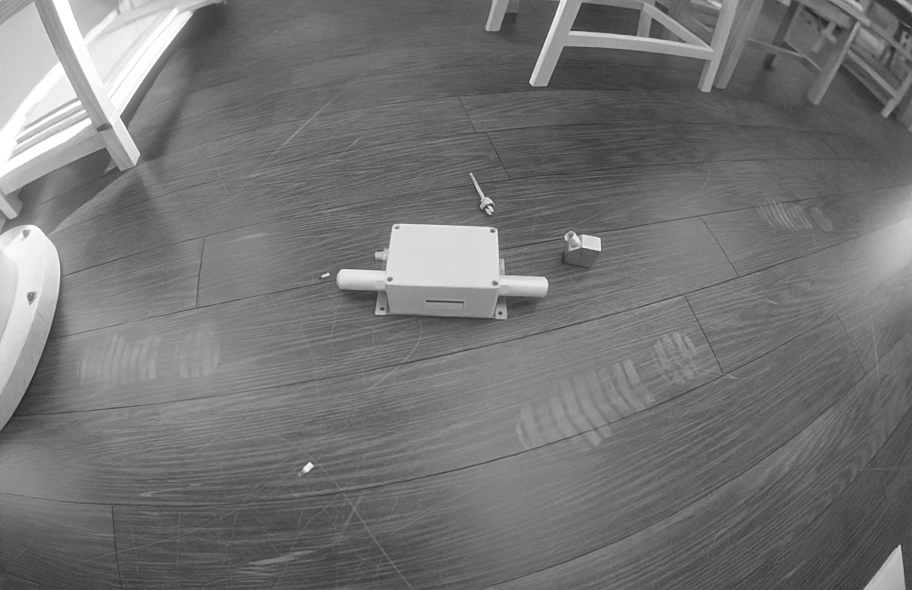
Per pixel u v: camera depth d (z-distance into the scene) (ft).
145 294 1.630
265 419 1.367
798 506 1.145
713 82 3.086
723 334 1.632
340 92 2.573
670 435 1.378
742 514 1.167
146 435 1.264
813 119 3.147
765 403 1.433
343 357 1.529
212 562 1.034
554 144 2.307
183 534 1.073
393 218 1.928
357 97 2.533
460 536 1.180
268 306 1.636
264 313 1.616
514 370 1.528
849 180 2.553
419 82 2.656
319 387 1.455
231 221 1.896
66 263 1.706
